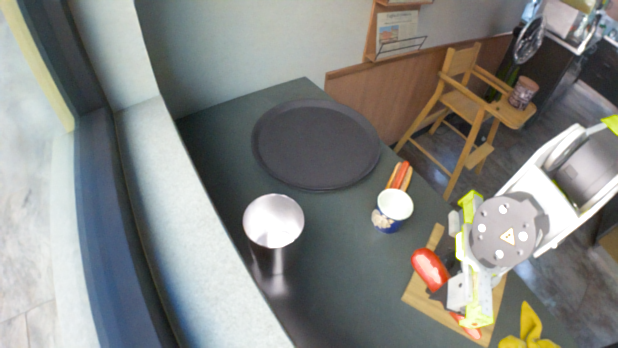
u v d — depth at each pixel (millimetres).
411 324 479
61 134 425
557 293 1316
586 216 154
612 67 2859
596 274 1373
